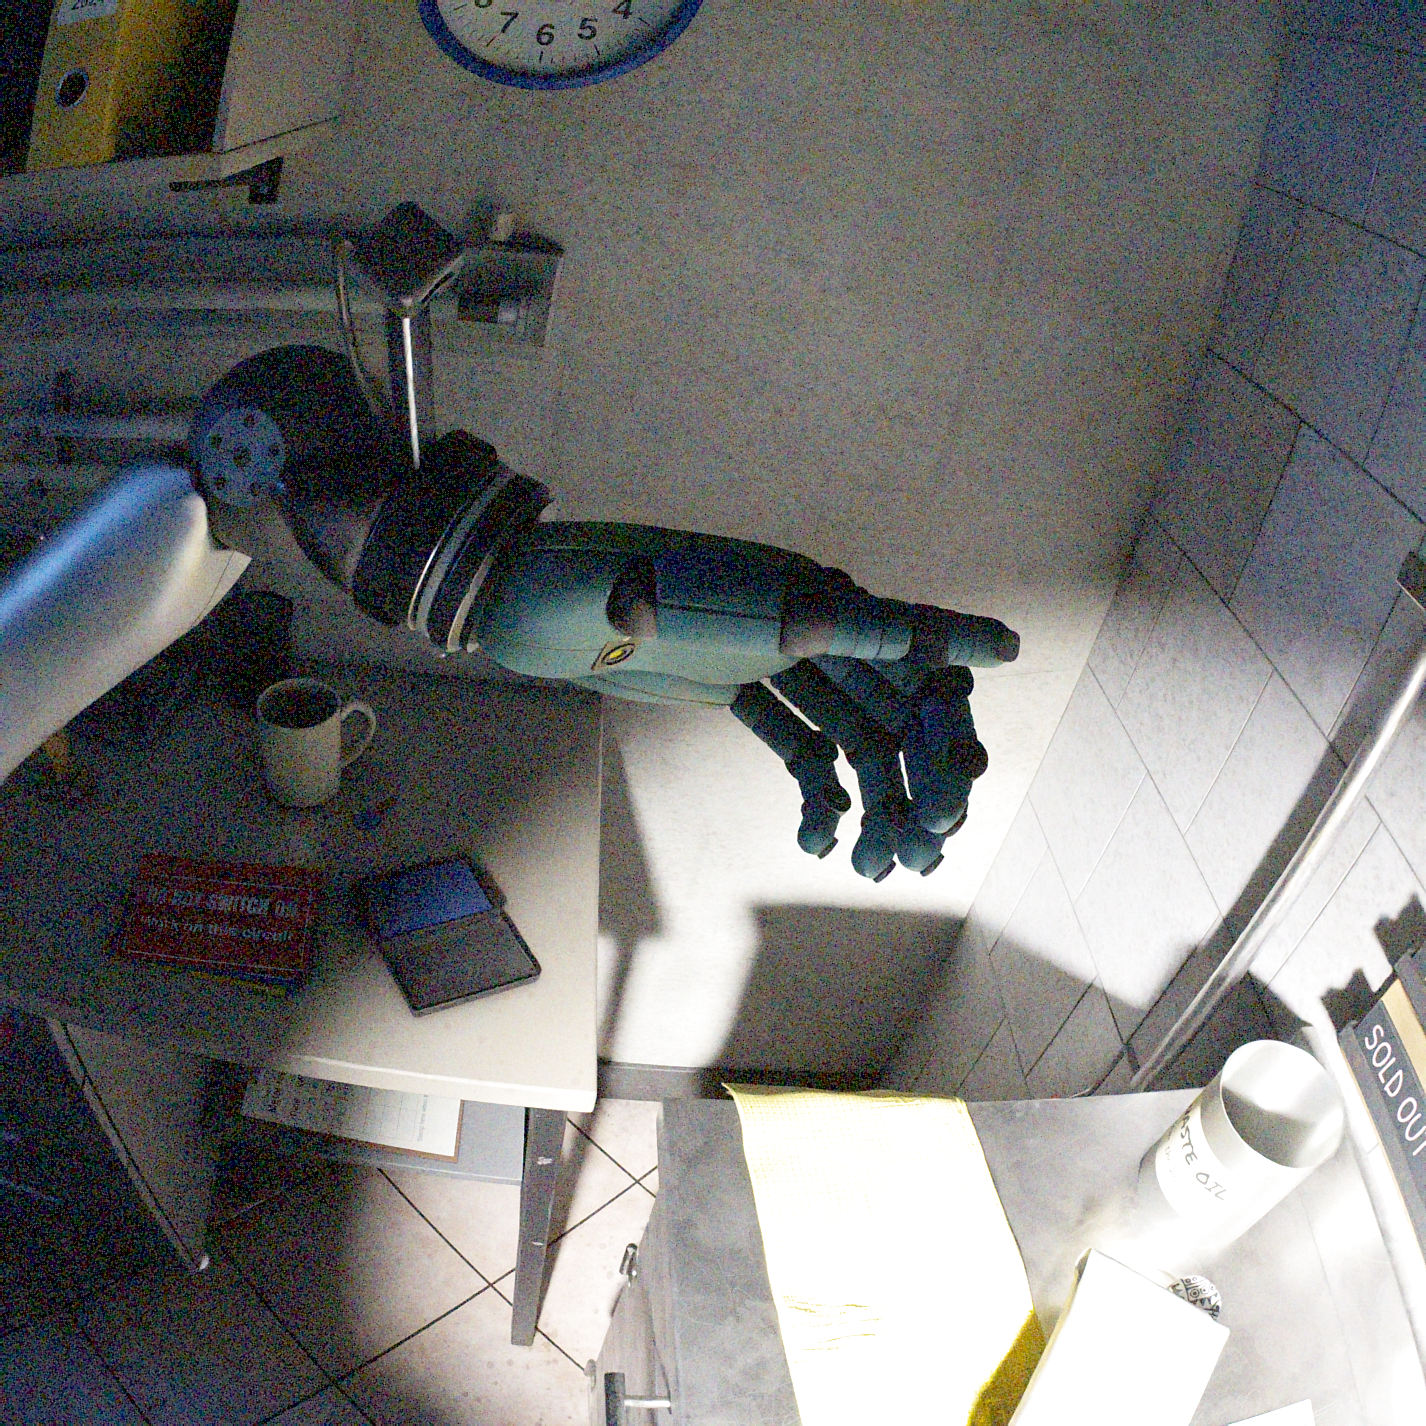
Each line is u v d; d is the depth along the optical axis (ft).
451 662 3.716
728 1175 1.999
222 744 3.181
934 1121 2.179
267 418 0.928
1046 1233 1.968
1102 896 3.549
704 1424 1.515
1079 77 2.565
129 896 2.564
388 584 0.978
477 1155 4.171
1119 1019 3.283
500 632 1.024
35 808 2.731
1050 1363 1.504
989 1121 2.212
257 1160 4.511
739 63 2.545
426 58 2.444
